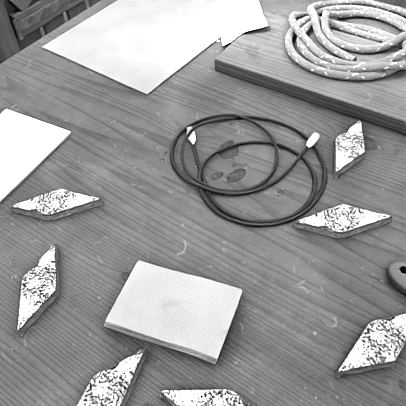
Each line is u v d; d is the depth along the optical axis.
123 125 0.633
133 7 0.821
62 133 0.622
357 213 0.511
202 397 0.398
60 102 0.669
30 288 0.471
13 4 1.767
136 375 0.419
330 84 0.637
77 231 0.525
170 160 0.588
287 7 0.803
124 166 0.585
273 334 0.440
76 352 0.437
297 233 0.510
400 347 0.417
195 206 0.540
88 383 0.419
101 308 0.465
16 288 0.483
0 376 0.426
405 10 0.762
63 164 0.592
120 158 0.594
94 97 0.673
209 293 0.451
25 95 0.683
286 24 0.734
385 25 0.756
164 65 0.710
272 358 0.426
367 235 0.505
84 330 0.451
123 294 0.454
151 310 0.441
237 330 0.444
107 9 0.821
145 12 0.809
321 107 0.638
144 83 0.684
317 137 0.586
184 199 0.547
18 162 0.592
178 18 0.792
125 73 0.702
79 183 0.570
